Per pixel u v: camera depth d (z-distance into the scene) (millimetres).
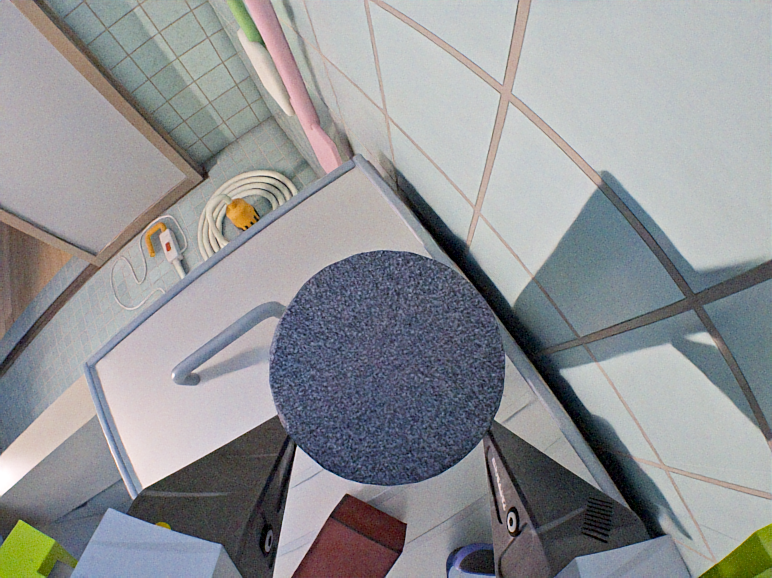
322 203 304
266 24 257
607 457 239
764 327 64
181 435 263
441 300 89
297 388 86
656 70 61
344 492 237
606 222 114
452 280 91
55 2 441
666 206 83
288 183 1049
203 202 1100
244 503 62
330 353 88
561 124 105
